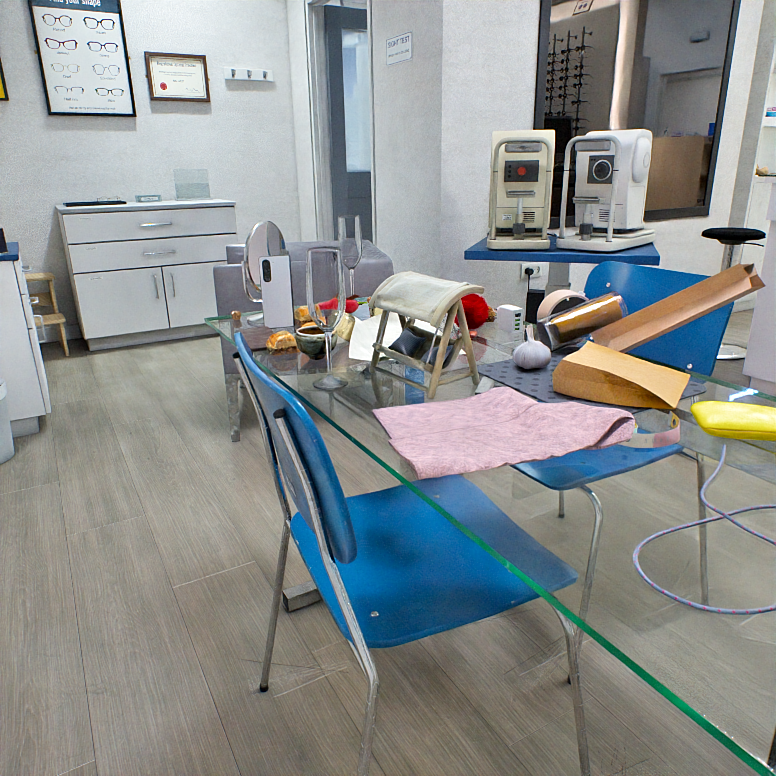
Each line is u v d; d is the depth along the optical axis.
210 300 4.046
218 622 1.538
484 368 1.049
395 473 0.713
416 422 0.832
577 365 0.893
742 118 3.993
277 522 1.964
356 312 1.469
